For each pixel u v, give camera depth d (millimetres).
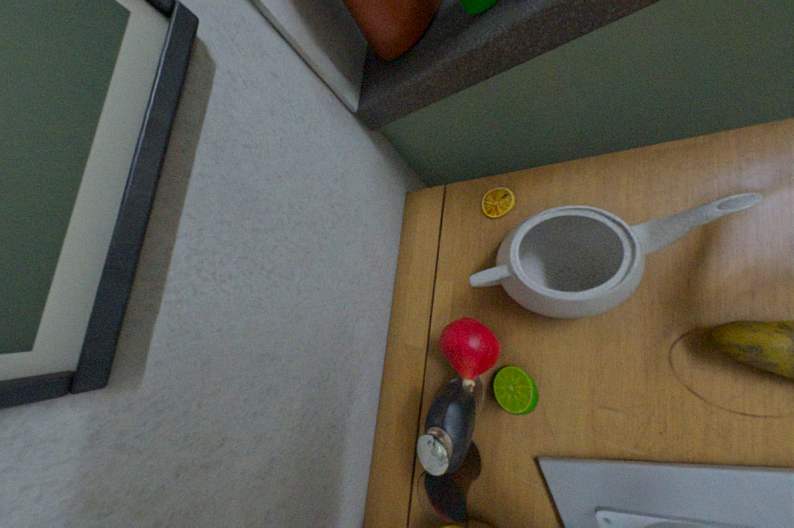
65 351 109
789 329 148
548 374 241
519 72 220
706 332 184
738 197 140
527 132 296
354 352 310
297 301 227
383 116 276
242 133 175
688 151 207
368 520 344
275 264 205
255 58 180
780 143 178
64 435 114
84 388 110
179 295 149
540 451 235
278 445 218
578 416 222
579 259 237
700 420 179
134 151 120
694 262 194
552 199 266
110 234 119
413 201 392
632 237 164
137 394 135
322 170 244
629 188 227
